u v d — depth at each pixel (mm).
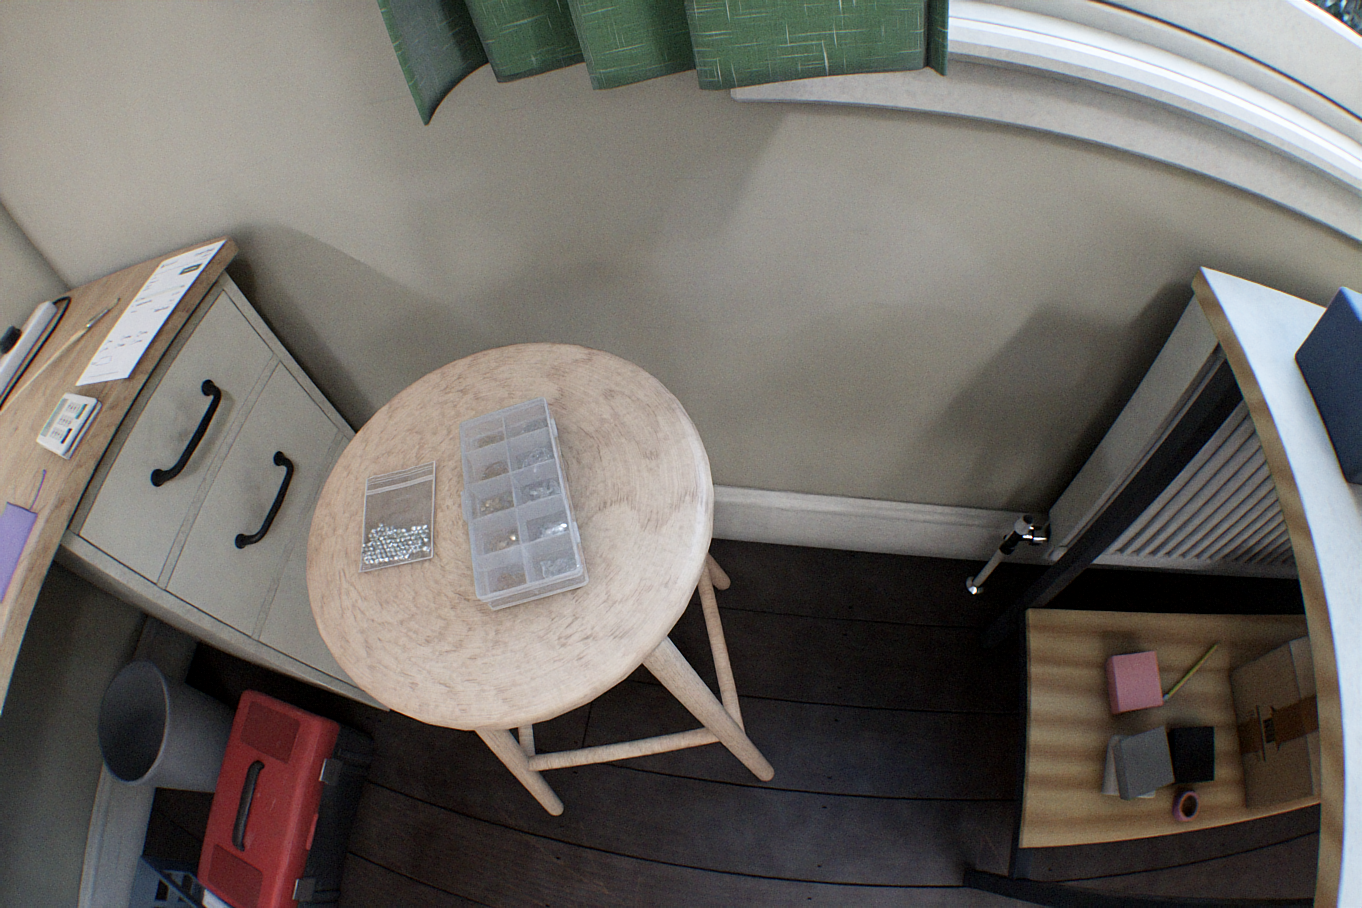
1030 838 571
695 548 369
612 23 223
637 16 223
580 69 416
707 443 871
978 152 405
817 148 446
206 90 425
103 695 867
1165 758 528
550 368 464
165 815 924
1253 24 225
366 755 940
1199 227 371
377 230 604
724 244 561
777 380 723
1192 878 595
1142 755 540
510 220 575
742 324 653
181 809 926
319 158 515
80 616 829
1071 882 669
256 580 696
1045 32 293
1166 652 643
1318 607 183
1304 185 263
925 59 224
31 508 384
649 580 362
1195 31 269
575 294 657
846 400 728
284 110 458
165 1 318
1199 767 525
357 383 891
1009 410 671
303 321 768
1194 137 293
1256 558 648
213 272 546
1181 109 266
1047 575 677
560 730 956
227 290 596
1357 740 134
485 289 670
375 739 982
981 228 470
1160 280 440
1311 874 481
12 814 571
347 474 443
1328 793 137
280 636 741
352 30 383
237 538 657
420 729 984
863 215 495
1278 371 249
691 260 587
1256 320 272
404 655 358
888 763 846
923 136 408
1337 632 165
